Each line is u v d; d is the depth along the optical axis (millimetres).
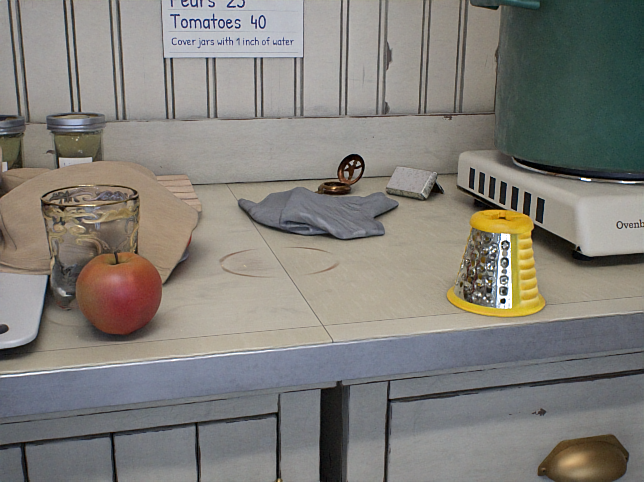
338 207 992
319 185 1211
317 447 706
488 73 1294
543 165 958
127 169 857
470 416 740
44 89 1123
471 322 683
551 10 868
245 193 1151
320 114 1239
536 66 898
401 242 917
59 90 1129
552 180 906
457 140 1293
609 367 769
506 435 757
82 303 617
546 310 713
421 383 717
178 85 1170
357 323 677
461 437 744
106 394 601
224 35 1165
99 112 1152
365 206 1029
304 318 687
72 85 1132
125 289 608
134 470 665
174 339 639
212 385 622
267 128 1205
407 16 1233
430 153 1287
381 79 1250
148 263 635
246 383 629
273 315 693
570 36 858
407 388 714
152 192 824
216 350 620
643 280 797
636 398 787
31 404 587
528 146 928
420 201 1117
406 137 1268
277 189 1180
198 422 675
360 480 728
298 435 698
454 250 889
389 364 659
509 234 694
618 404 783
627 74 841
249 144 1204
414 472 741
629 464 809
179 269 812
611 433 791
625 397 783
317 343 639
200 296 736
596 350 712
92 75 1135
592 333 705
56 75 1123
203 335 648
